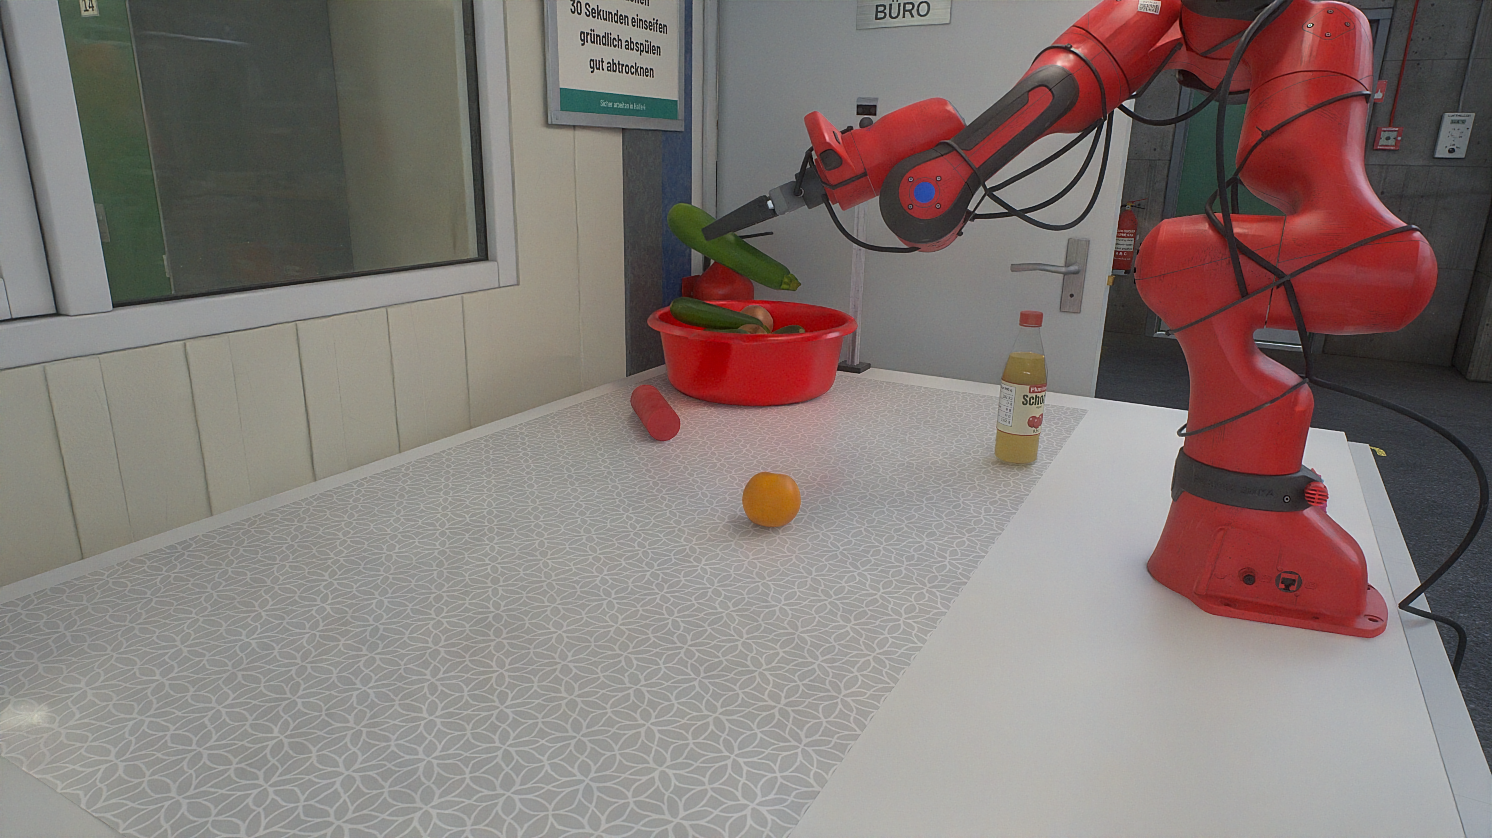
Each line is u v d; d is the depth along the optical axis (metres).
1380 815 0.638
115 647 0.812
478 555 1.010
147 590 0.916
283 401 1.342
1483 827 0.633
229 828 0.601
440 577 0.957
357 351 1.443
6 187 1.023
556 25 1.691
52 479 1.088
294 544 1.028
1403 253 0.812
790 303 1.869
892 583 0.965
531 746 0.689
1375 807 0.646
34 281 1.060
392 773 0.657
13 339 1.034
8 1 0.983
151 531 1.201
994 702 0.760
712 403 1.637
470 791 0.639
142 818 0.608
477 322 1.655
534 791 0.641
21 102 1.018
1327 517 0.927
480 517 1.114
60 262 1.064
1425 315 5.847
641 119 1.966
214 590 0.919
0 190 1.018
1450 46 5.469
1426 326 5.858
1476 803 0.656
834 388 1.762
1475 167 5.550
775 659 0.816
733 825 0.614
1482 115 5.476
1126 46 1.032
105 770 0.654
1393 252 0.814
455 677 0.778
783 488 1.072
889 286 2.105
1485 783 0.678
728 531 1.088
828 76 2.074
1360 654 0.847
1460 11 5.409
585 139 1.841
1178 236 0.900
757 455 1.363
